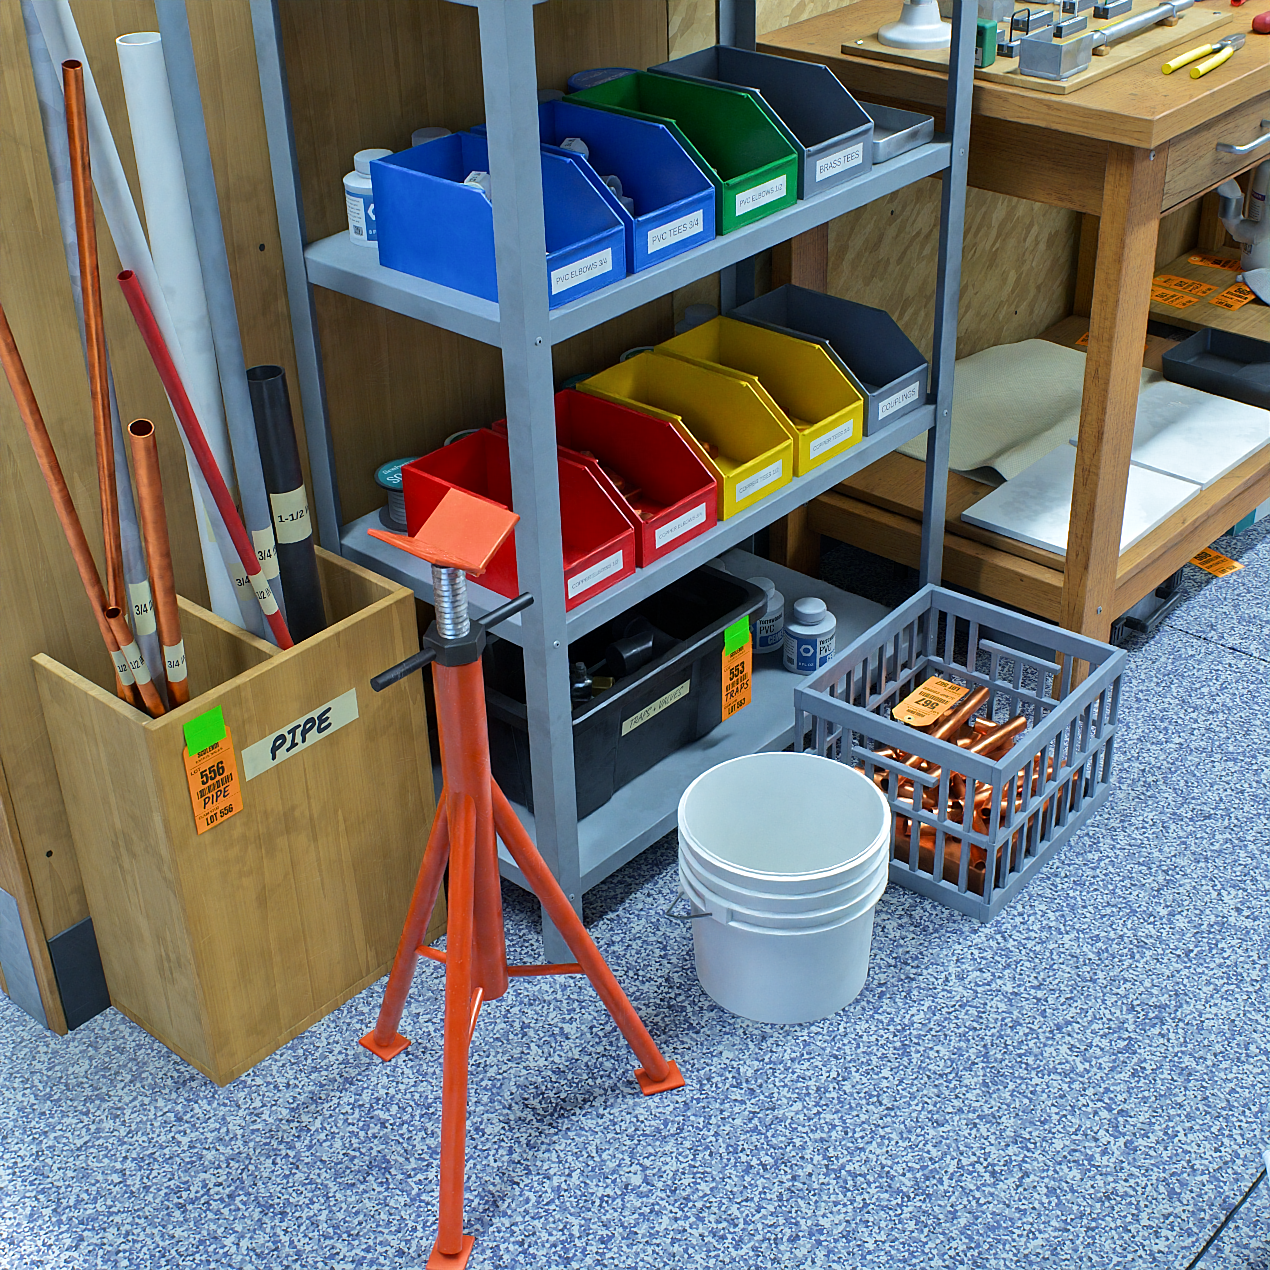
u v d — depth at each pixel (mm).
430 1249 1981
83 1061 2231
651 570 2211
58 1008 2247
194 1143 2116
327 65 2087
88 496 2039
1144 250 2430
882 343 2582
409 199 1994
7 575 1995
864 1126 2109
